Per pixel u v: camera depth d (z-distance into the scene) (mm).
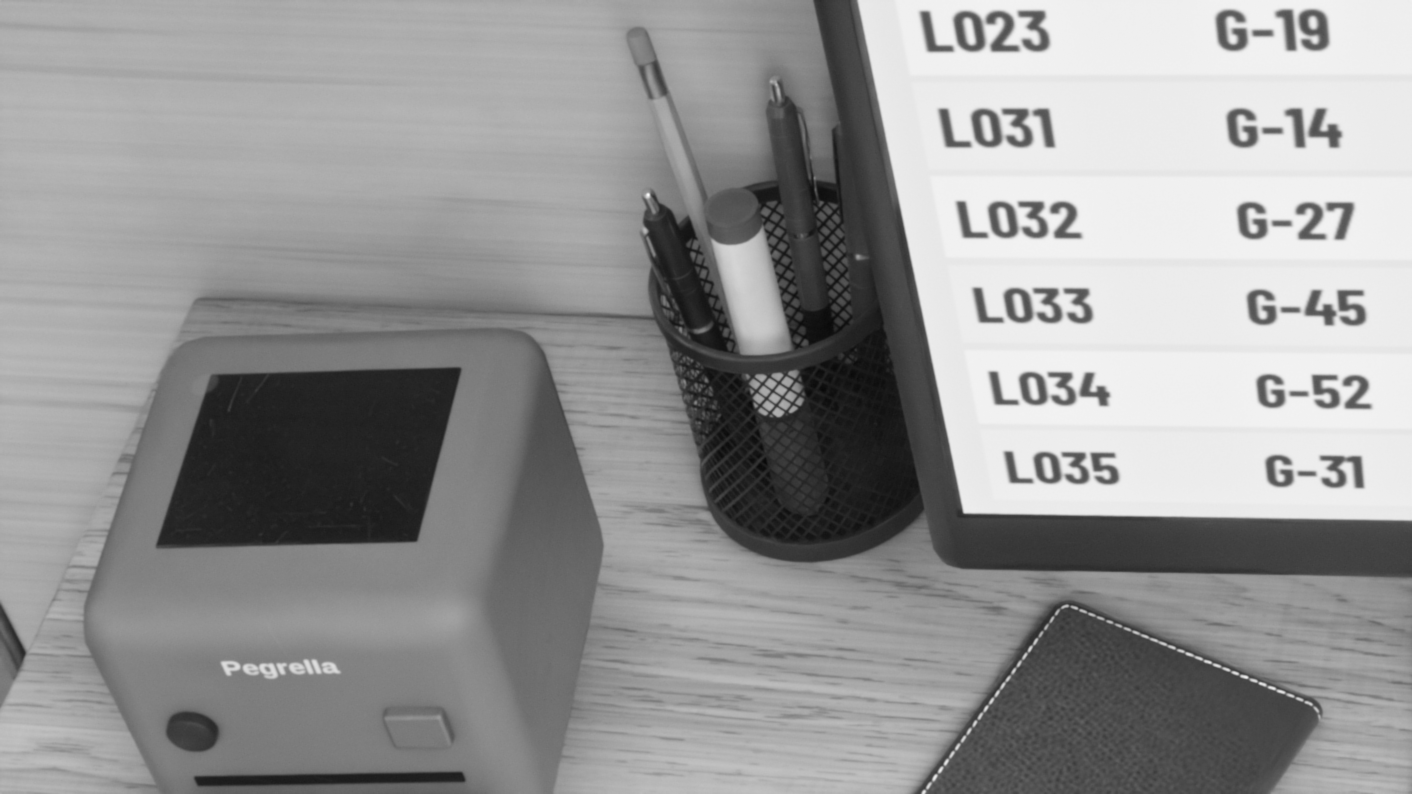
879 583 1164
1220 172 901
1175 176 903
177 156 1245
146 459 1076
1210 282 930
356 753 1066
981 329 952
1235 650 1130
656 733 1129
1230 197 907
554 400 1109
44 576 1442
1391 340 939
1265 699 1102
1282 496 989
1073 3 864
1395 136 885
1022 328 950
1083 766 1091
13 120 1245
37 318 1322
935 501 1011
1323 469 979
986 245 929
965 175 911
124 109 1232
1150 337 948
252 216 1262
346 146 1227
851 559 1172
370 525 1045
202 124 1231
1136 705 1105
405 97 1205
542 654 1088
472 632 1030
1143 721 1101
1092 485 994
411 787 1077
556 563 1106
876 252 940
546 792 1092
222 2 1186
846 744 1119
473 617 1029
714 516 1185
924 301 947
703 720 1131
